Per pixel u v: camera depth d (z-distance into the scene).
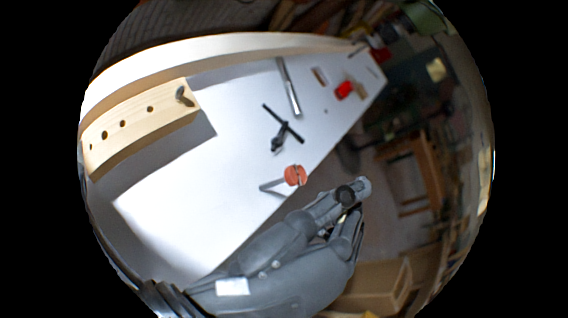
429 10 0.216
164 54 0.199
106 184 0.139
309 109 0.423
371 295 0.774
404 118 4.446
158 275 0.145
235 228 0.234
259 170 0.289
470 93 2.885
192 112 0.210
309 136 0.391
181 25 0.959
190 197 0.211
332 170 1.580
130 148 0.158
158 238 0.167
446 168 4.198
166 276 0.151
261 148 0.305
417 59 3.763
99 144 0.120
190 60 0.224
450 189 3.800
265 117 0.332
